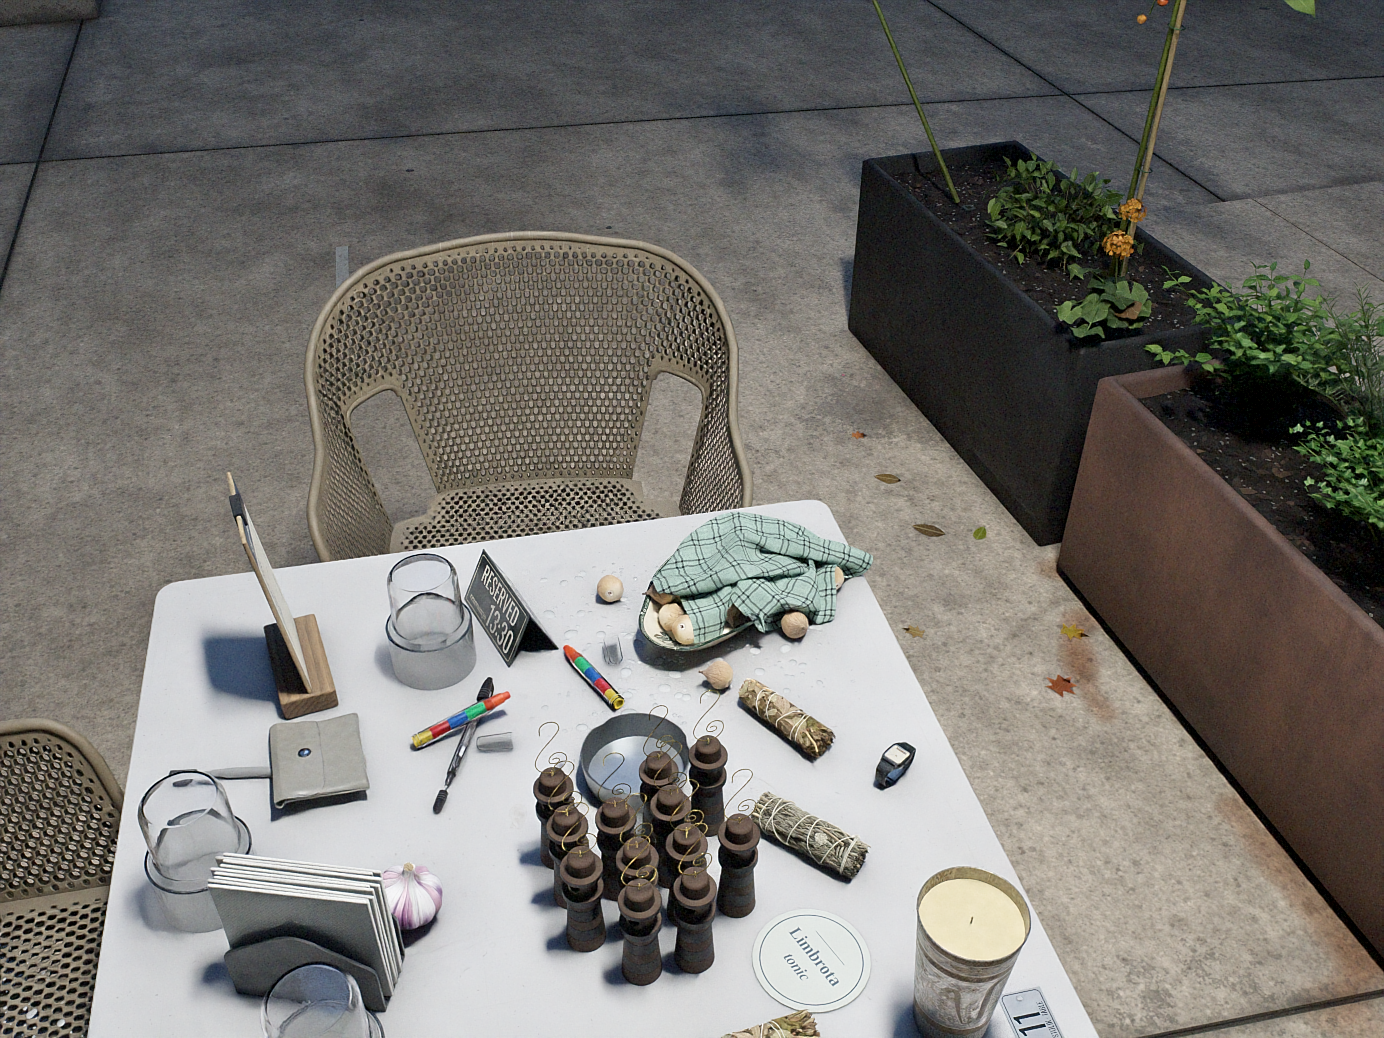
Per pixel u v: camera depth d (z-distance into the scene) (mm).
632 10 5584
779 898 1075
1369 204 3836
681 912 987
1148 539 2232
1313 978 1851
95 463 2853
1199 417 2253
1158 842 2045
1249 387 2157
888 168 3091
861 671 1291
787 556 1363
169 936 1041
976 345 2725
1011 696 2301
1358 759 1823
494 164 4212
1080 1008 996
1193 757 2188
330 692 1232
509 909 1065
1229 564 2029
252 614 1352
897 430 2979
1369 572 1920
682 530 1471
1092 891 1970
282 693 1227
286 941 947
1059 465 2516
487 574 1337
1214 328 2202
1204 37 5356
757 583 1309
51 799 1385
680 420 3006
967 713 2267
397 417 3008
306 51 5122
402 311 1906
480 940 1041
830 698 1261
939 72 4968
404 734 1219
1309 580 1858
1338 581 1899
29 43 5198
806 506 1508
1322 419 2252
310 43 5202
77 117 4538
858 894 1079
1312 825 1943
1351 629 1792
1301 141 4436
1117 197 2667
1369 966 1867
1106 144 4393
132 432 2952
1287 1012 1813
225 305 3437
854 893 1080
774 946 1036
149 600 2489
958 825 1137
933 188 3040
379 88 4783
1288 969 1863
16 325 3346
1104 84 4878
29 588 2515
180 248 3709
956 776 1182
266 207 3936
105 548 2615
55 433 2947
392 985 998
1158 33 5392
